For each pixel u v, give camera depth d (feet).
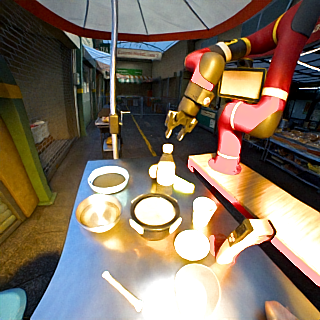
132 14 4.008
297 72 12.406
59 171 7.363
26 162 4.197
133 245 1.155
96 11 3.790
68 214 4.761
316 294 3.030
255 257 1.039
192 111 1.598
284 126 11.809
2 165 3.457
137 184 2.033
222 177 2.347
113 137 3.516
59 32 6.651
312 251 1.087
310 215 1.483
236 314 0.722
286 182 7.947
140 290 0.800
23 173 4.227
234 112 1.902
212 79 1.383
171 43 25.888
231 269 0.957
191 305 0.740
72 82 10.417
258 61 11.703
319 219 1.432
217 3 3.024
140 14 4.047
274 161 10.036
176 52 25.185
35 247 3.390
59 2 3.431
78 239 1.105
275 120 1.546
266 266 0.962
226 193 2.069
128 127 17.515
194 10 3.554
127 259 1.018
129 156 10.056
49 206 4.897
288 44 1.296
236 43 1.643
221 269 0.963
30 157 4.190
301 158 9.215
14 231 3.749
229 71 2.167
